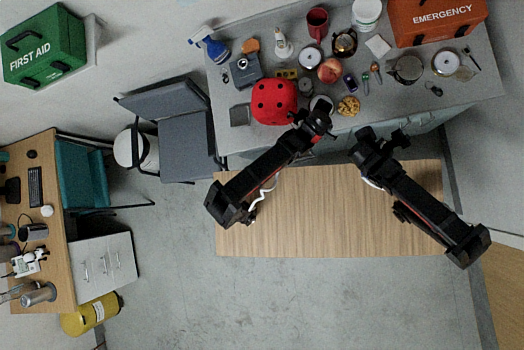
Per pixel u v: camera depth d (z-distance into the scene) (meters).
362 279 1.789
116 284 1.930
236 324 2.008
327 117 0.733
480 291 1.466
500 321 1.311
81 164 1.637
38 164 1.640
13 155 1.717
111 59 1.103
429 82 0.920
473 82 0.880
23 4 0.736
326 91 1.018
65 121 1.613
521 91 0.909
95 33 0.820
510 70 0.939
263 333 1.950
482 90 0.871
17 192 1.671
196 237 2.118
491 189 1.208
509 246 1.143
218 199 0.670
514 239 1.074
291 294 1.910
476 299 1.529
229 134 1.112
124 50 1.064
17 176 1.697
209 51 1.031
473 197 1.394
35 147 1.656
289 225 1.011
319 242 0.981
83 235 2.388
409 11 0.839
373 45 0.964
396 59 0.953
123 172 2.330
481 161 1.253
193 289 2.111
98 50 1.020
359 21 0.927
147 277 2.228
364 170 0.687
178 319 2.139
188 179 1.627
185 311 2.124
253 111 0.953
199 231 2.113
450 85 0.900
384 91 0.962
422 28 0.827
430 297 1.666
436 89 0.905
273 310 1.939
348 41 0.947
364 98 0.980
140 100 1.336
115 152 1.817
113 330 2.316
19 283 1.657
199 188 2.126
